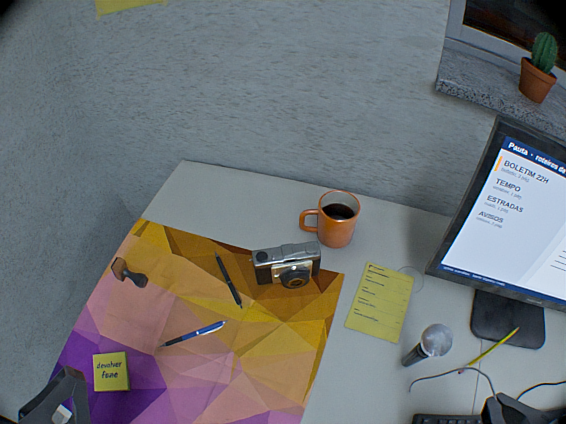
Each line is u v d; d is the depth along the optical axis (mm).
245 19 485
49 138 748
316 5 427
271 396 460
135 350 509
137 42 577
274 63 549
